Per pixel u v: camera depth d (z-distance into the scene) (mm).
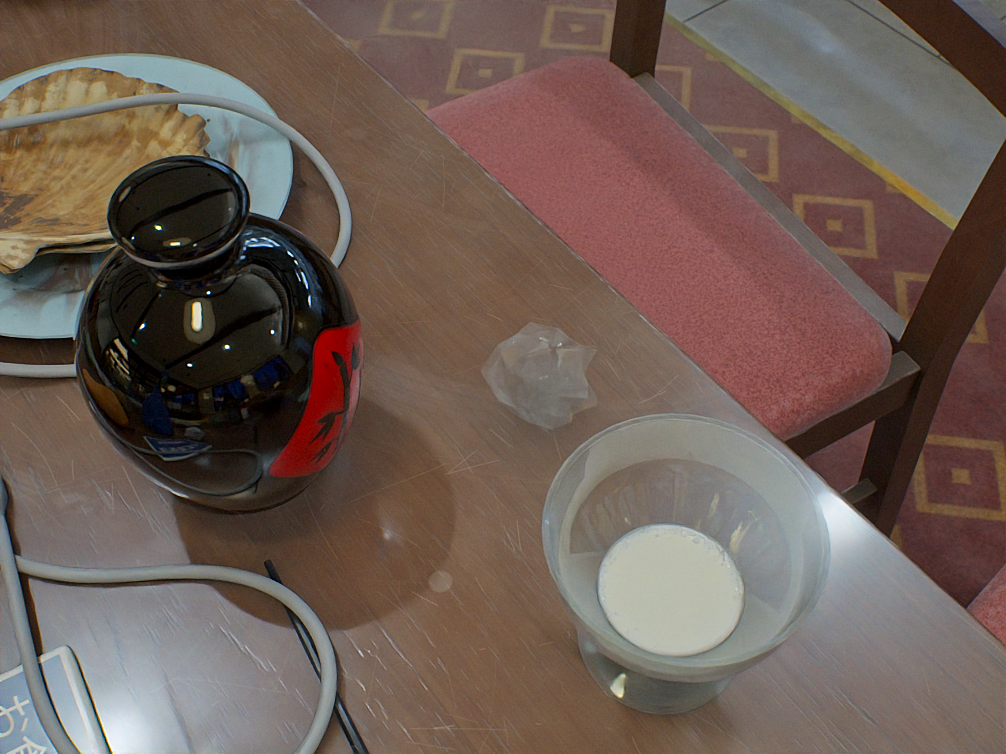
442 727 403
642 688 412
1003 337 1431
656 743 400
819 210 1564
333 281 398
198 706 408
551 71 1050
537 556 444
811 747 399
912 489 1299
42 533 450
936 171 1610
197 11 650
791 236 937
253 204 538
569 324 513
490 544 447
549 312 517
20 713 400
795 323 865
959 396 1377
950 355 892
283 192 541
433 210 556
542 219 928
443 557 443
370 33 1797
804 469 467
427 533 450
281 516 454
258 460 388
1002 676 414
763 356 846
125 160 550
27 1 656
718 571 398
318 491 461
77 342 386
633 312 517
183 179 356
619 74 1049
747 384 834
